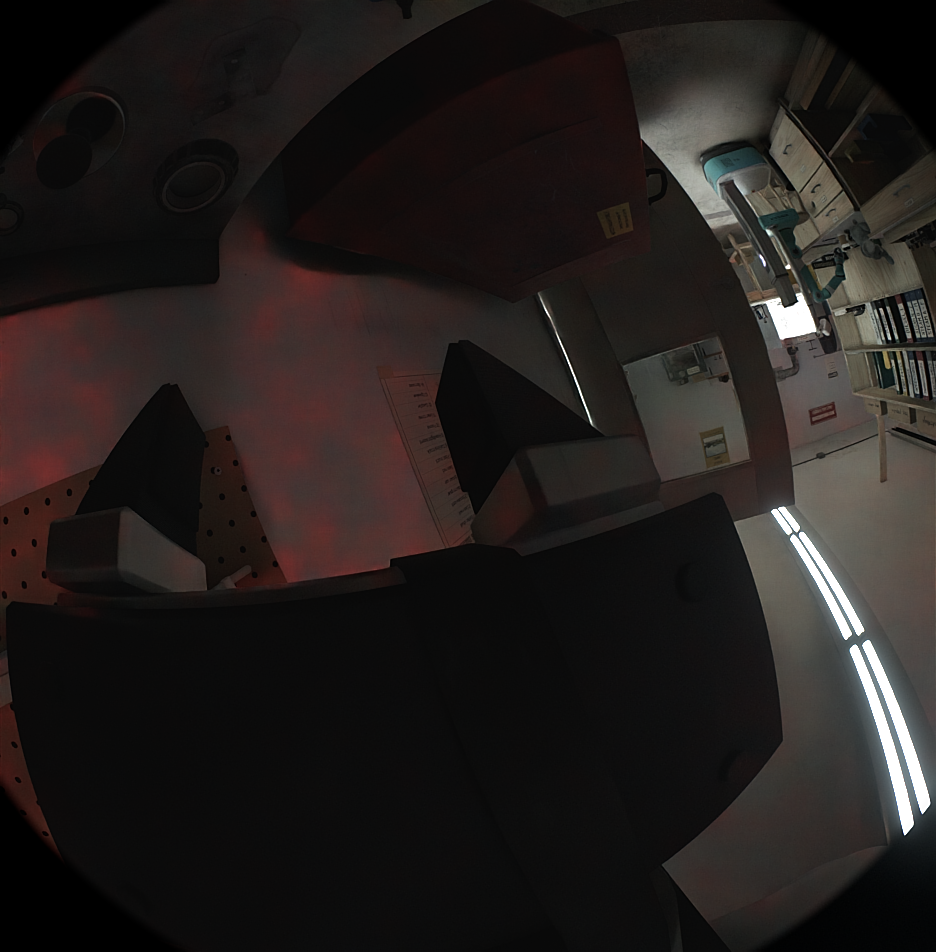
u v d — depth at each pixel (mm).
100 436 159
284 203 372
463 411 66
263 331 337
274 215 355
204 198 168
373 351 496
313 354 399
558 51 100
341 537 377
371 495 432
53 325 97
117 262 143
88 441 147
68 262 86
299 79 95
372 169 247
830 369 2351
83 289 114
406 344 569
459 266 589
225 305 291
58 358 110
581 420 62
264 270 341
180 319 239
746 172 820
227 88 65
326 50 72
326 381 410
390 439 485
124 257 150
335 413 413
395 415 503
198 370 260
